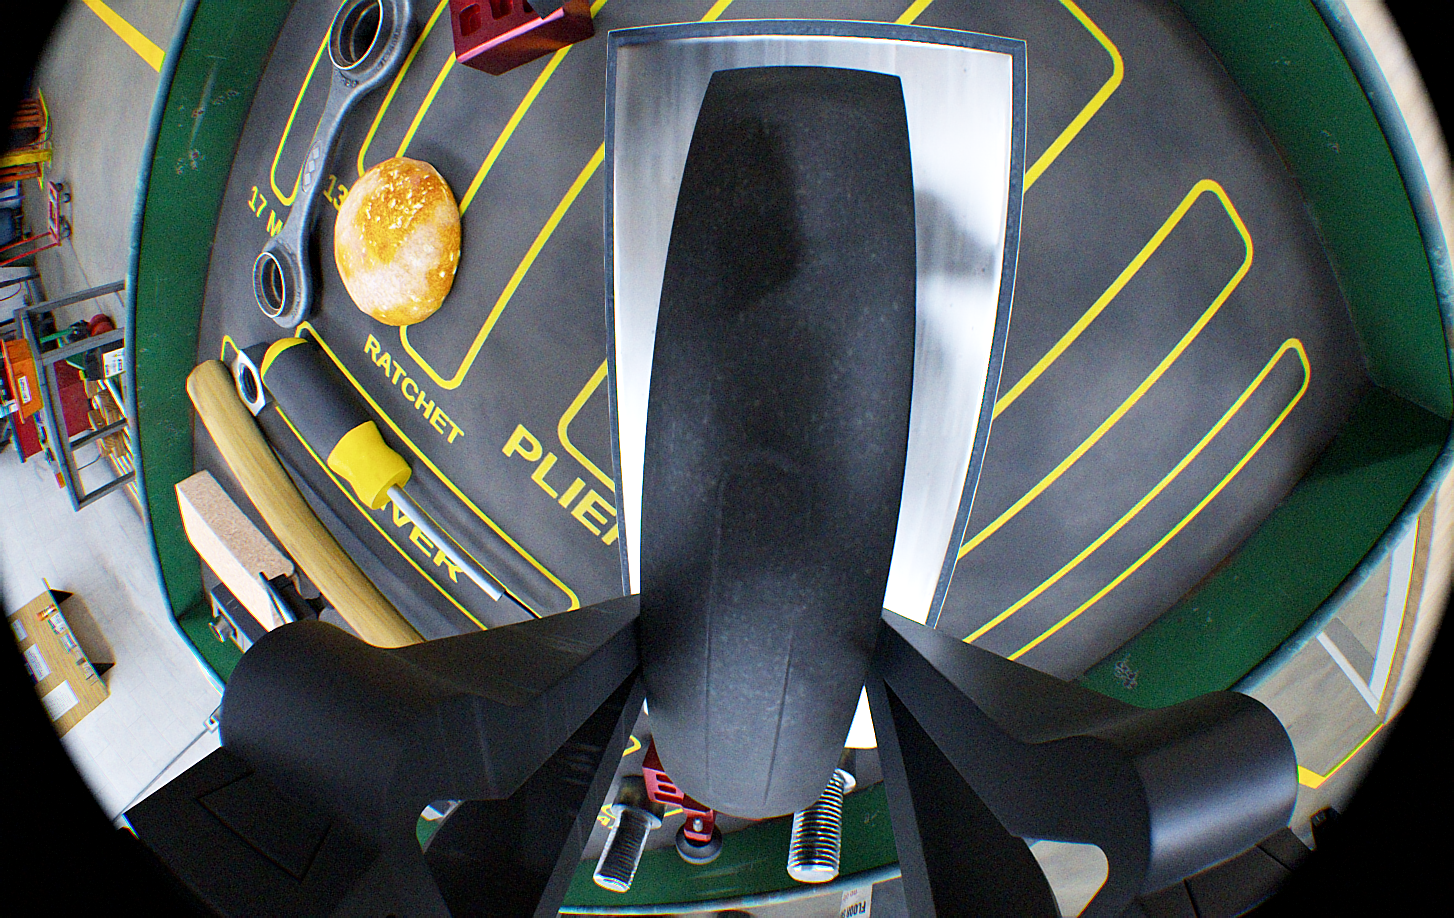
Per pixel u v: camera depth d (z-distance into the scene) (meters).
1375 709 0.140
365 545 0.218
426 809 0.284
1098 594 0.148
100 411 1.744
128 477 1.423
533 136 0.141
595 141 0.138
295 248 0.158
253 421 0.202
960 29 0.110
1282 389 0.113
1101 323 0.124
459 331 0.166
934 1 0.108
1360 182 0.065
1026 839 1.281
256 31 0.134
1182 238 0.111
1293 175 0.093
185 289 0.185
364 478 0.166
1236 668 0.102
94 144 1.421
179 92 0.118
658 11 0.123
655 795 0.203
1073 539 0.145
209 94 0.133
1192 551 0.136
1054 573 0.150
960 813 0.051
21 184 2.234
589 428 0.167
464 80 0.139
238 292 0.191
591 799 0.056
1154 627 0.146
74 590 1.638
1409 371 0.074
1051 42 0.105
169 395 0.208
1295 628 0.089
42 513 1.692
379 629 0.189
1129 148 0.108
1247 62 0.081
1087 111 0.108
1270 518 0.124
